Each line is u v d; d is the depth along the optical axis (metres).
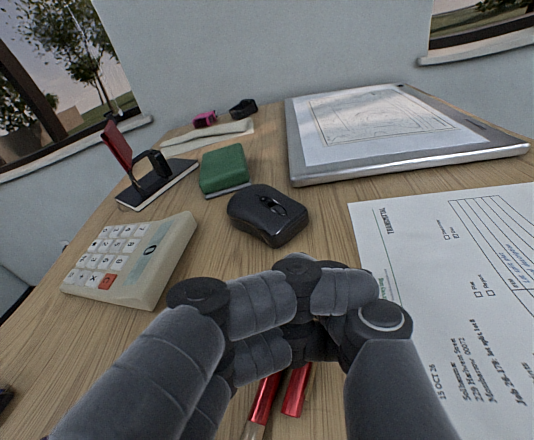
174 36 0.601
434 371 0.127
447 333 0.141
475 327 0.138
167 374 0.053
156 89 0.704
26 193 1.010
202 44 0.617
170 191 0.410
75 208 1.052
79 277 0.261
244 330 0.084
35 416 0.160
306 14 0.552
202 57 0.641
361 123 0.386
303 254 0.148
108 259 0.275
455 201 0.231
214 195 0.350
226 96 0.717
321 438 0.117
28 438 0.150
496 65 0.574
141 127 0.789
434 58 0.565
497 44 0.530
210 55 0.637
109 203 0.448
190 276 0.248
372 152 0.307
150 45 0.615
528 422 0.102
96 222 0.401
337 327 0.098
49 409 0.162
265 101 0.721
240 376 0.091
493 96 0.625
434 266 0.184
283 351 0.101
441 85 0.627
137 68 0.659
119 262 0.264
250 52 0.629
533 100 0.622
